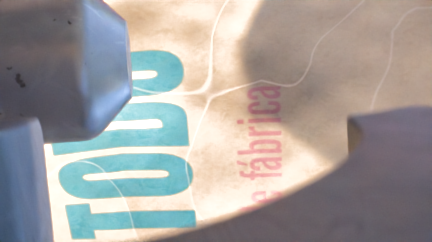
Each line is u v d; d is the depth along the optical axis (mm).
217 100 2928
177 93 2896
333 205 89
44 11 954
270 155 3071
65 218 3225
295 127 3006
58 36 944
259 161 3084
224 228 87
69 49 942
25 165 145
